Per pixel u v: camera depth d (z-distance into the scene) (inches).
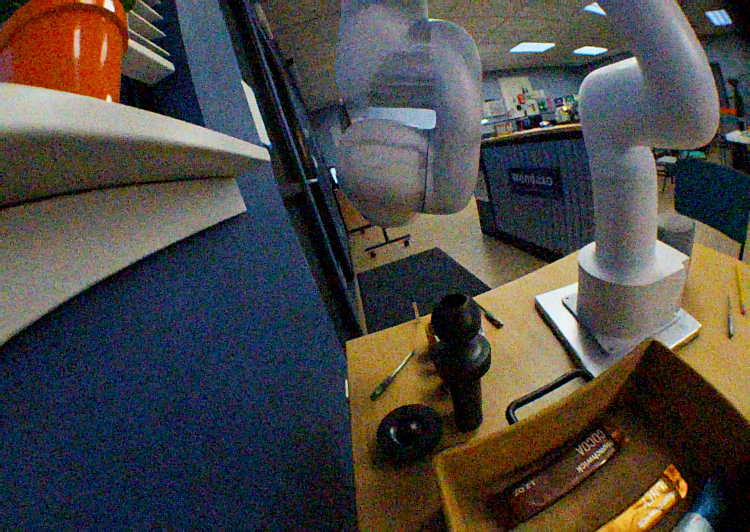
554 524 3.41
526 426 5.31
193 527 3.90
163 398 5.66
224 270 11.90
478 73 6.30
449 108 6.62
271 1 65.13
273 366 13.39
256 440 8.96
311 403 16.47
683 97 2.16
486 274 73.33
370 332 67.02
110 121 3.23
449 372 7.02
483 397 9.39
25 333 2.42
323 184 107.88
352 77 7.30
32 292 2.60
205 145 7.15
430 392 10.81
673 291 5.68
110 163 4.16
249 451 8.17
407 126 7.85
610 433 4.68
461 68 6.07
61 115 2.09
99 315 4.60
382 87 7.26
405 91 7.21
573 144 42.07
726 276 4.77
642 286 6.23
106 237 4.98
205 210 10.64
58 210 3.54
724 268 5.17
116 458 3.30
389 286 88.00
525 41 143.70
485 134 82.60
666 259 6.26
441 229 126.69
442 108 6.75
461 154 7.01
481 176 89.80
